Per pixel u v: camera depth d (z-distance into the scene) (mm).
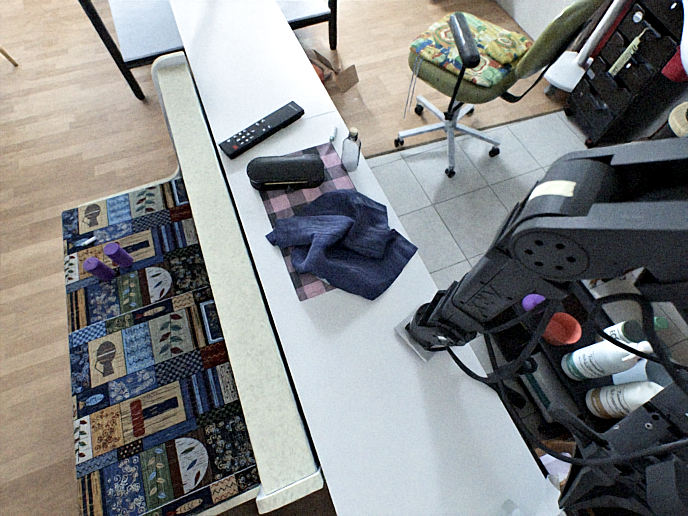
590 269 231
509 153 1845
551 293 283
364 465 512
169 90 839
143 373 892
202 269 1031
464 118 1959
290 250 670
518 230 245
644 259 202
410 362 579
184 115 802
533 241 242
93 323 950
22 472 1181
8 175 1747
